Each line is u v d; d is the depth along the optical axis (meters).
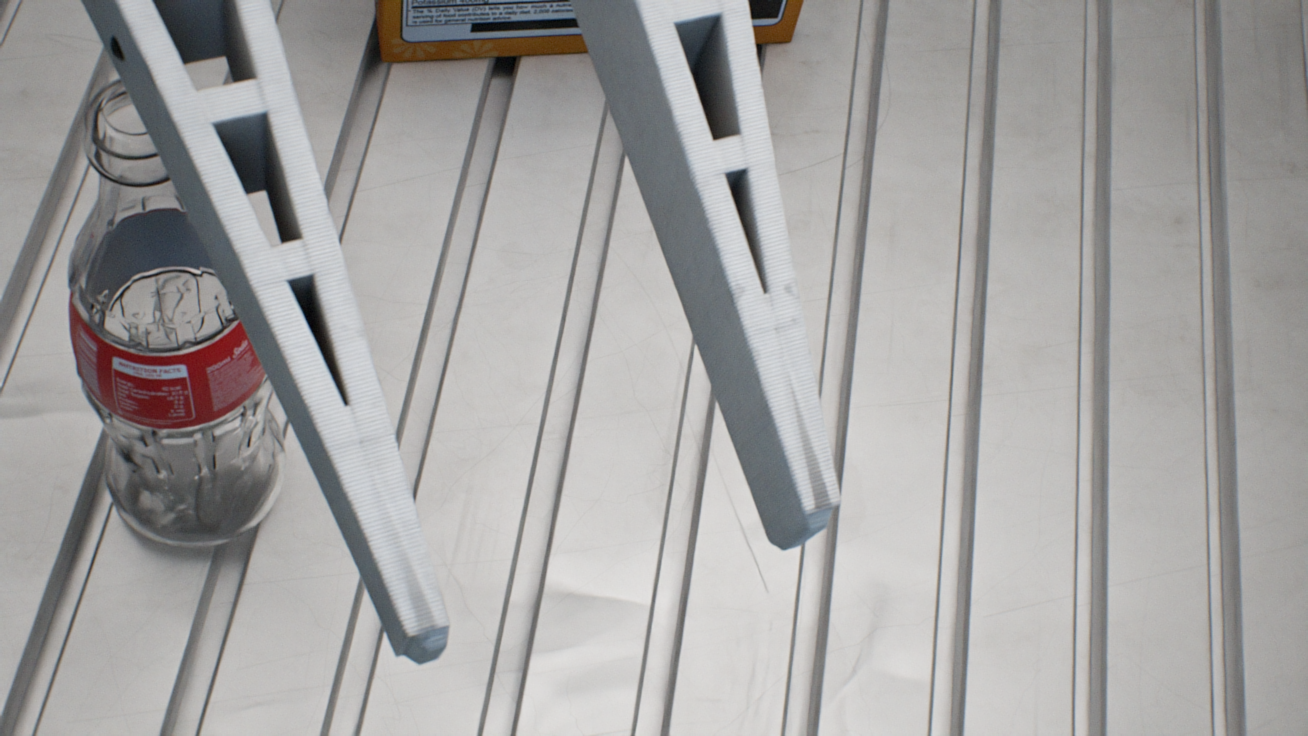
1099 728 0.535
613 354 0.578
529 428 0.560
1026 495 0.571
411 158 0.607
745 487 0.559
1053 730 0.531
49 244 0.586
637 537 0.545
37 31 0.615
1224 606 0.570
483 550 0.537
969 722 0.528
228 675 0.507
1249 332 0.615
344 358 0.161
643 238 0.603
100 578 0.517
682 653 0.528
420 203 0.598
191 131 0.164
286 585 0.523
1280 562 0.570
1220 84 0.674
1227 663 0.559
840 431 0.579
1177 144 0.655
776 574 0.545
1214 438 0.605
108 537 0.523
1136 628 0.551
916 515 0.562
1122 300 0.615
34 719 0.505
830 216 0.618
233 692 0.505
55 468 0.532
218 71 0.616
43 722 0.493
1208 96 0.683
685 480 0.571
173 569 0.521
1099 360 0.608
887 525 0.559
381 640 0.518
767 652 0.532
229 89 0.166
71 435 0.539
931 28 0.669
